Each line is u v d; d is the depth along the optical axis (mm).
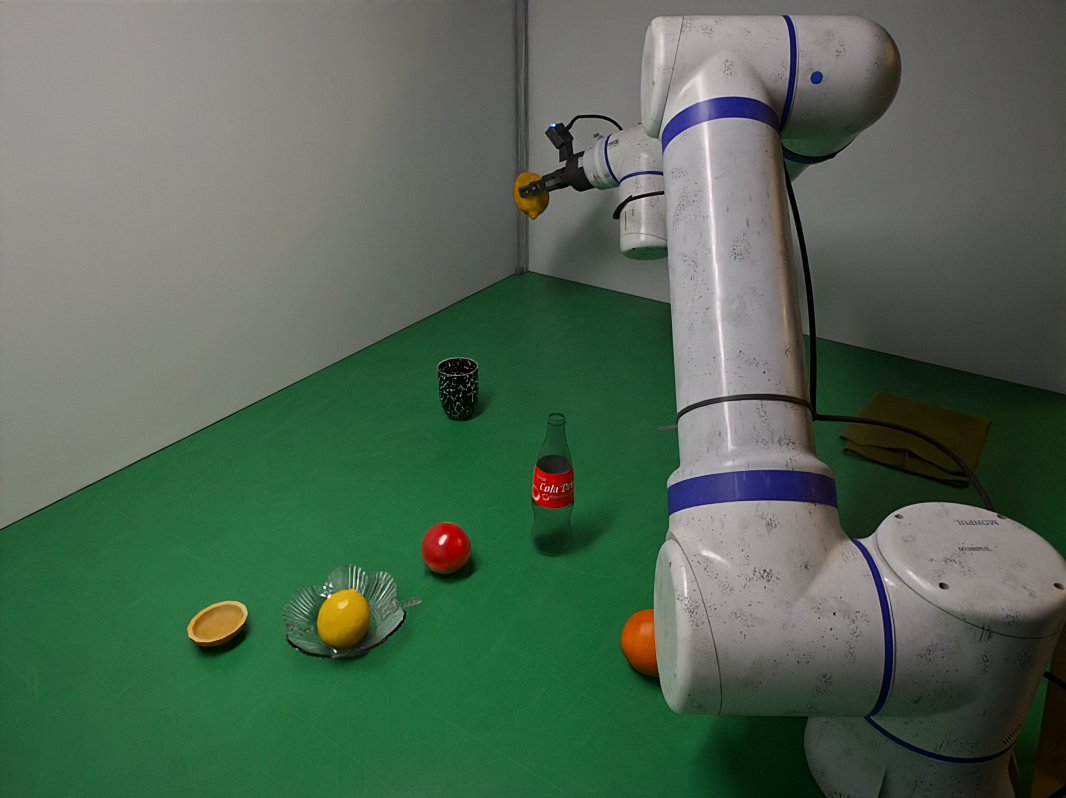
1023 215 1482
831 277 1725
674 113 900
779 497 716
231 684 948
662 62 889
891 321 1690
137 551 1161
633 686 942
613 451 1388
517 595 1077
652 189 1479
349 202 1609
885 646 678
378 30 1553
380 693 935
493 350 1744
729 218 823
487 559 1142
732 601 690
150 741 880
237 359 1484
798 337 803
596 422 1474
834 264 1711
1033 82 1397
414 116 1695
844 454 1375
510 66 1915
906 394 1561
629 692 935
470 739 880
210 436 1438
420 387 1597
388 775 842
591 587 1090
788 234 843
